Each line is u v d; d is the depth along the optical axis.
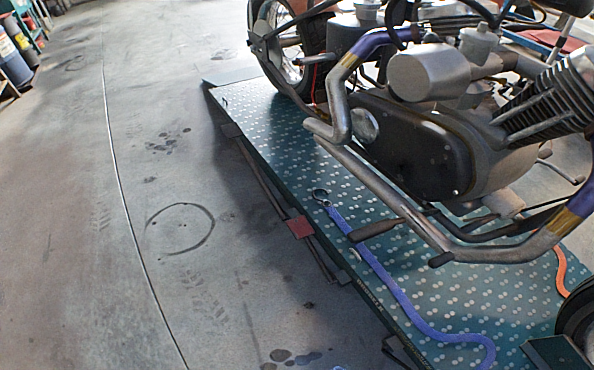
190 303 0.906
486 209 0.900
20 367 0.717
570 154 1.298
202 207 1.162
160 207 1.169
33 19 2.809
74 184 1.275
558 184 1.169
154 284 0.951
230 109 1.302
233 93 1.393
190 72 1.936
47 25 3.310
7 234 1.092
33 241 1.068
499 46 0.415
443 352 0.623
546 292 0.696
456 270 0.770
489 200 0.609
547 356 0.544
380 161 0.757
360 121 0.716
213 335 0.835
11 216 1.159
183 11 3.188
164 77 1.914
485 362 0.588
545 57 2.040
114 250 1.041
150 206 1.174
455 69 0.330
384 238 0.851
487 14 0.291
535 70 0.379
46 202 1.208
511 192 0.592
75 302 0.898
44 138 1.542
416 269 0.781
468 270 0.767
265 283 0.950
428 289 0.740
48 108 1.781
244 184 1.233
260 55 1.080
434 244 0.586
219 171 1.287
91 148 1.443
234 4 3.242
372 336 0.817
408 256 0.809
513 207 0.572
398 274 0.775
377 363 0.759
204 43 2.309
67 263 1.002
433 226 0.606
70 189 1.255
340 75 0.623
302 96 1.138
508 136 0.464
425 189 0.646
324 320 0.860
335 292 0.920
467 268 0.771
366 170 0.721
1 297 0.892
